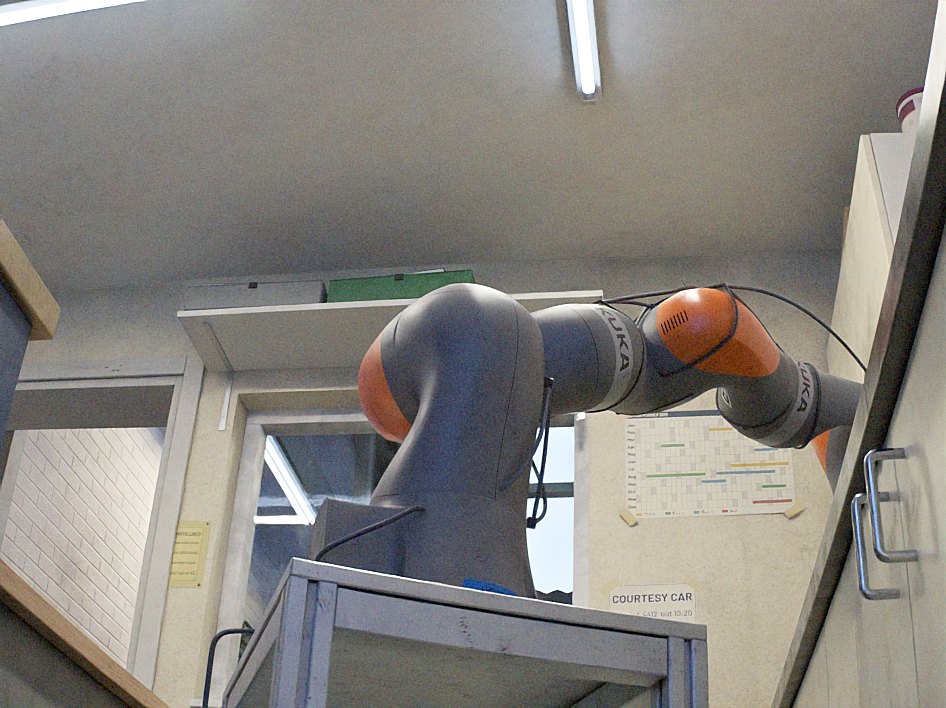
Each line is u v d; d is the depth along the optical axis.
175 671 2.847
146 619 2.918
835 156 2.933
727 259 3.277
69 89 2.857
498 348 1.277
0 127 2.975
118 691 1.321
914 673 0.919
